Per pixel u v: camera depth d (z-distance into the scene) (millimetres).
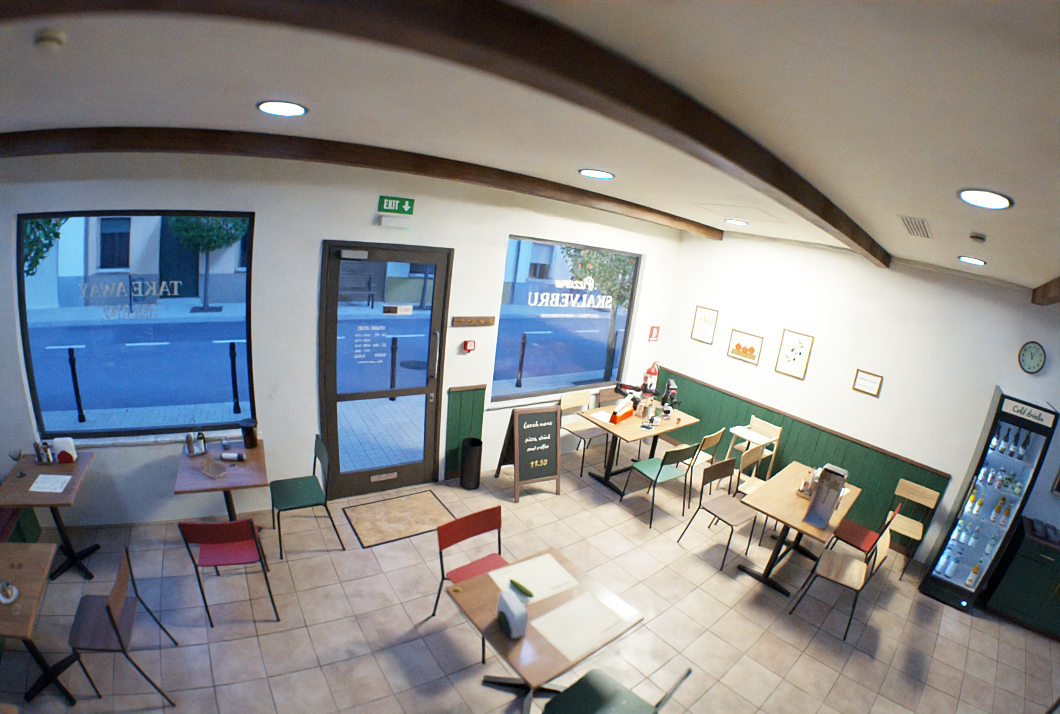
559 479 4261
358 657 2006
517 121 1710
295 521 3068
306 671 1790
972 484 2466
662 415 4744
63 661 942
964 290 2981
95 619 1107
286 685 1648
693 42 805
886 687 1839
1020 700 1238
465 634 2381
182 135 1700
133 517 2305
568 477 4638
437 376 3910
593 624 1794
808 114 1032
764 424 4591
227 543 2071
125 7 362
